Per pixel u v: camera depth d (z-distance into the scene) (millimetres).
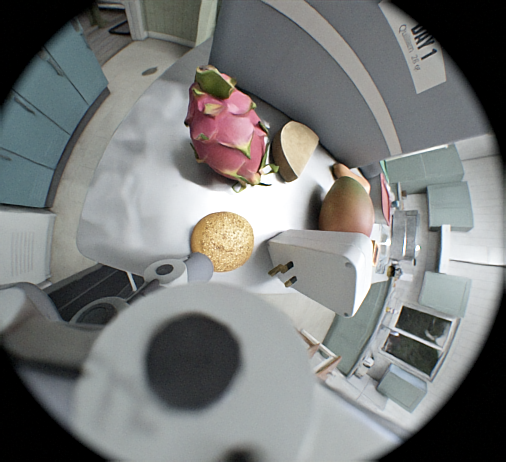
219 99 61
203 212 146
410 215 537
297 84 124
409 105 61
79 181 566
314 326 1717
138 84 651
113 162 100
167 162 127
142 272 119
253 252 173
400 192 1322
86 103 388
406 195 1330
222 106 62
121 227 109
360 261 68
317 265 100
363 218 138
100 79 361
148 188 120
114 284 419
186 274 65
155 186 123
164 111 118
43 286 345
